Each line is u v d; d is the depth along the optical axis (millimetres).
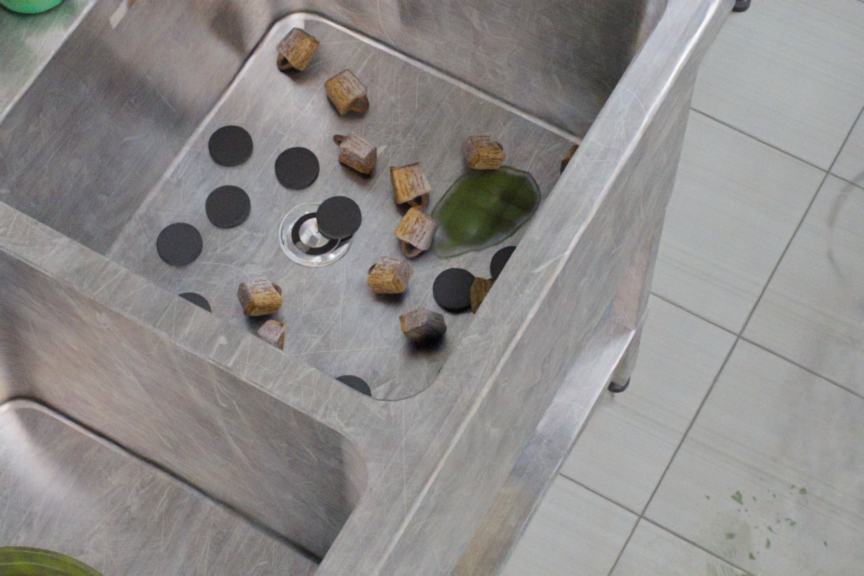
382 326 1987
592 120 2051
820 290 2642
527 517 2276
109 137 1923
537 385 1842
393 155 2086
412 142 2093
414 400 1583
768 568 2452
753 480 2510
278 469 1725
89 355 1754
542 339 1756
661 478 2515
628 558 2461
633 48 1908
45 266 1646
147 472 1913
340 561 1517
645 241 2195
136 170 2011
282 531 1862
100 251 2017
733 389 2572
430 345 1976
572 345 1923
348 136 2052
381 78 2134
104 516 1891
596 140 1700
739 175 2730
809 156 2744
